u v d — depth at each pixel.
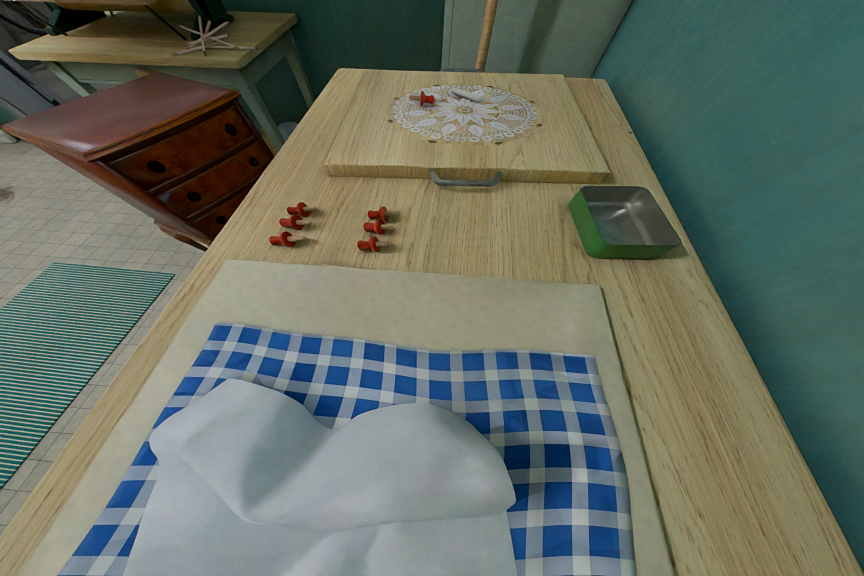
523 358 0.248
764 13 0.306
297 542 0.177
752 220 0.292
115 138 0.600
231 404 0.201
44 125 0.627
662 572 0.176
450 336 0.261
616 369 0.246
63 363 1.005
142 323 1.100
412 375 0.239
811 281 0.240
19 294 1.161
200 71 0.902
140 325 1.095
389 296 0.284
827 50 0.249
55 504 0.200
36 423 0.899
